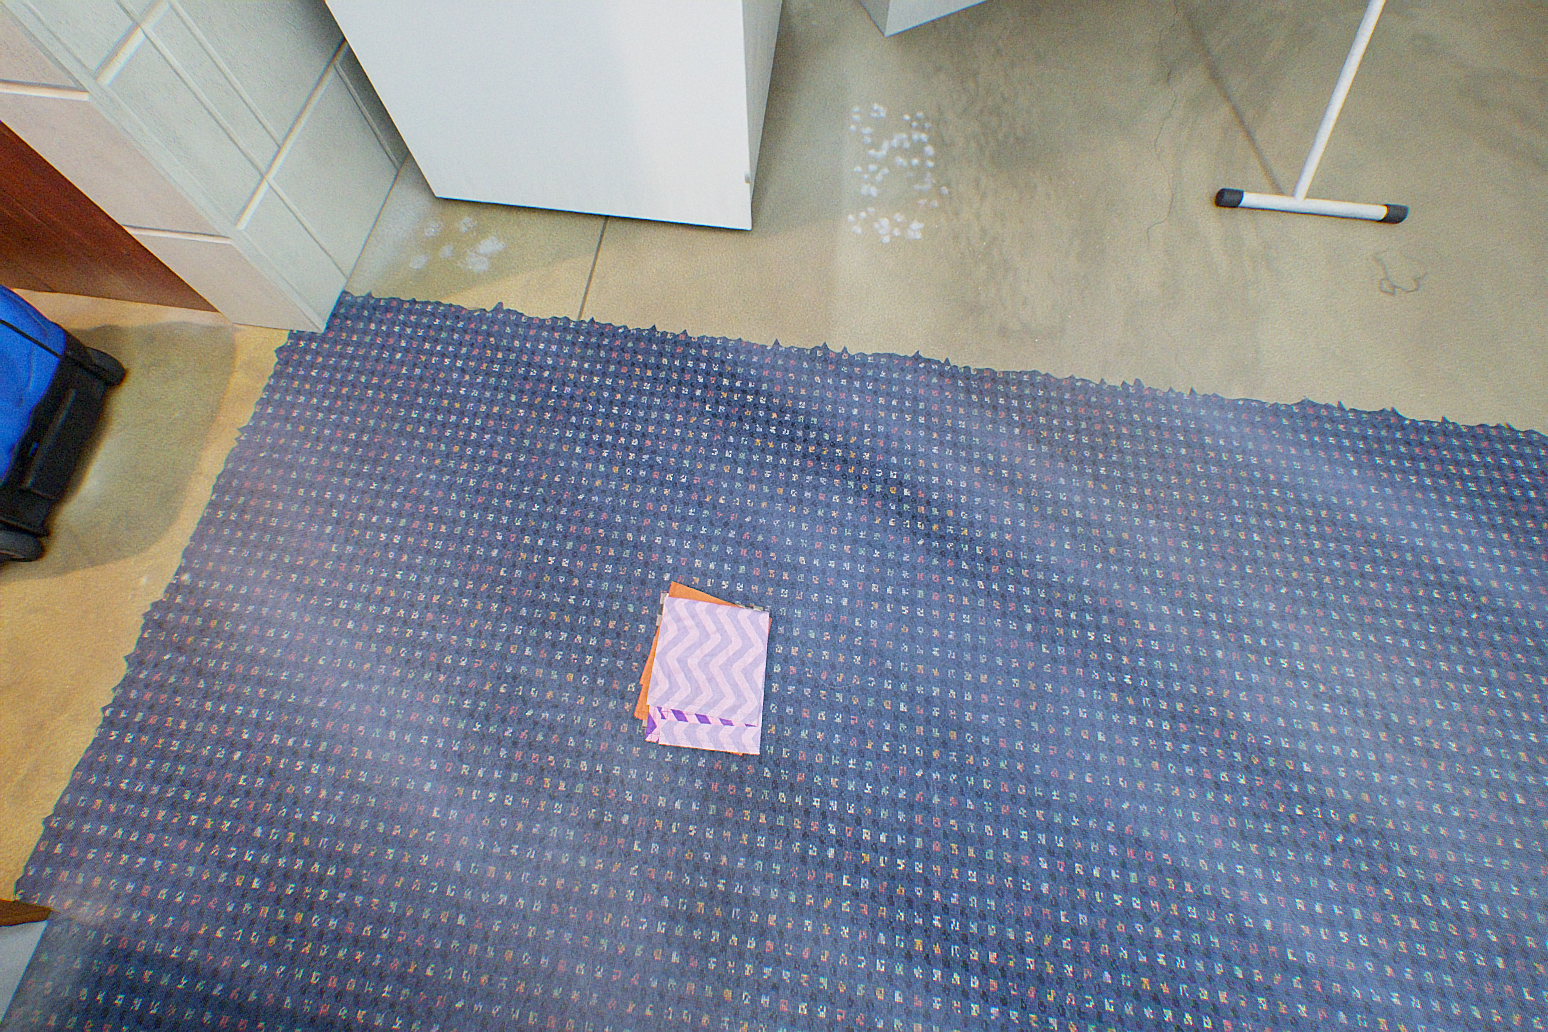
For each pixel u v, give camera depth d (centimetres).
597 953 71.8
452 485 95.1
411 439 98.3
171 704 82.7
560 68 91.1
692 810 77.6
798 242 114.7
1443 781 78.6
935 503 93.7
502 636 86.1
